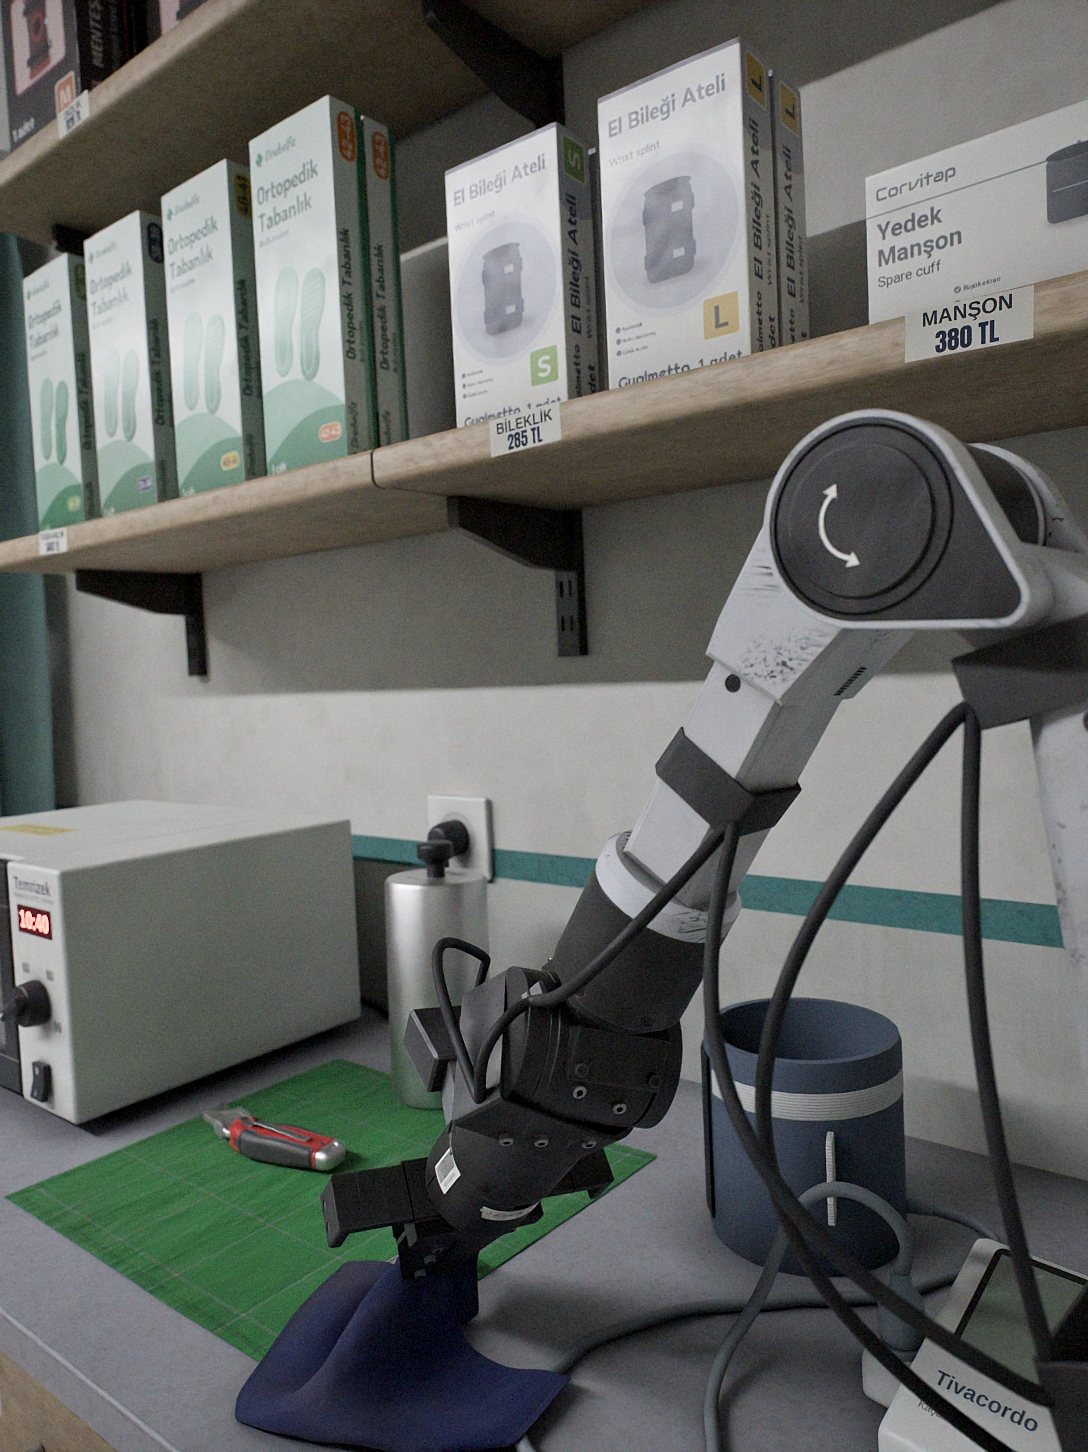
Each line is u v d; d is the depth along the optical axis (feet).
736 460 2.423
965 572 0.907
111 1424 1.768
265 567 4.121
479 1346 1.863
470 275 2.513
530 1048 1.325
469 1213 1.586
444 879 2.938
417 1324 1.808
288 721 4.094
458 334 2.549
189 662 4.431
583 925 1.315
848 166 2.540
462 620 3.462
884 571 0.952
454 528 2.758
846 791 2.652
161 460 3.482
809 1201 1.713
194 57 2.935
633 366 2.236
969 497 0.901
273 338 3.006
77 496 3.797
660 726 2.995
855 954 2.665
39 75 3.754
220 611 4.336
